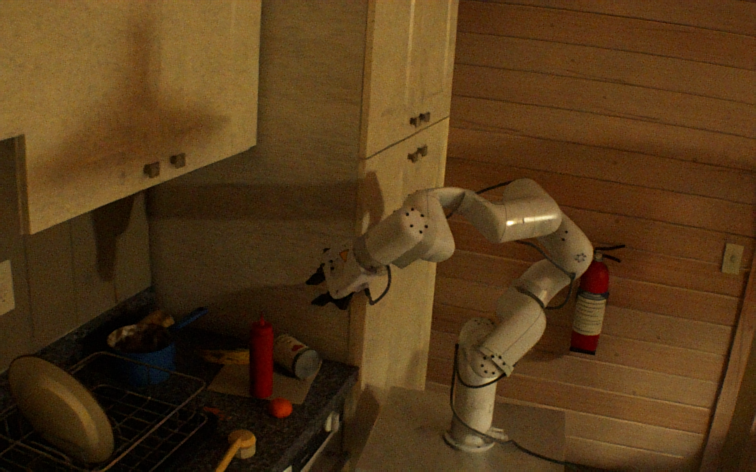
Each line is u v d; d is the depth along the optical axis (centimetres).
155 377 179.0
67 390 130.1
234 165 193.3
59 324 175.9
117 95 132.7
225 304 206.3
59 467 139.8
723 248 271.9
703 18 251.6
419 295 253.9
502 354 166.4
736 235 269.2
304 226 191.6
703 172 267.0
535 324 165.2
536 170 288.1
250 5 170.5
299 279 196.4
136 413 166.1
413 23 198.1
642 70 264.3
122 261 197.4
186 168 158.1
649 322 289.3
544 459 179.2
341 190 185.6
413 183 222.8
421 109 218.2
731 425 298.8
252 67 180.5
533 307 165.7
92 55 123.8
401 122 202.6
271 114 185.9
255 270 200.0
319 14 174.7
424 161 232.8
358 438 212.5
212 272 204.8
